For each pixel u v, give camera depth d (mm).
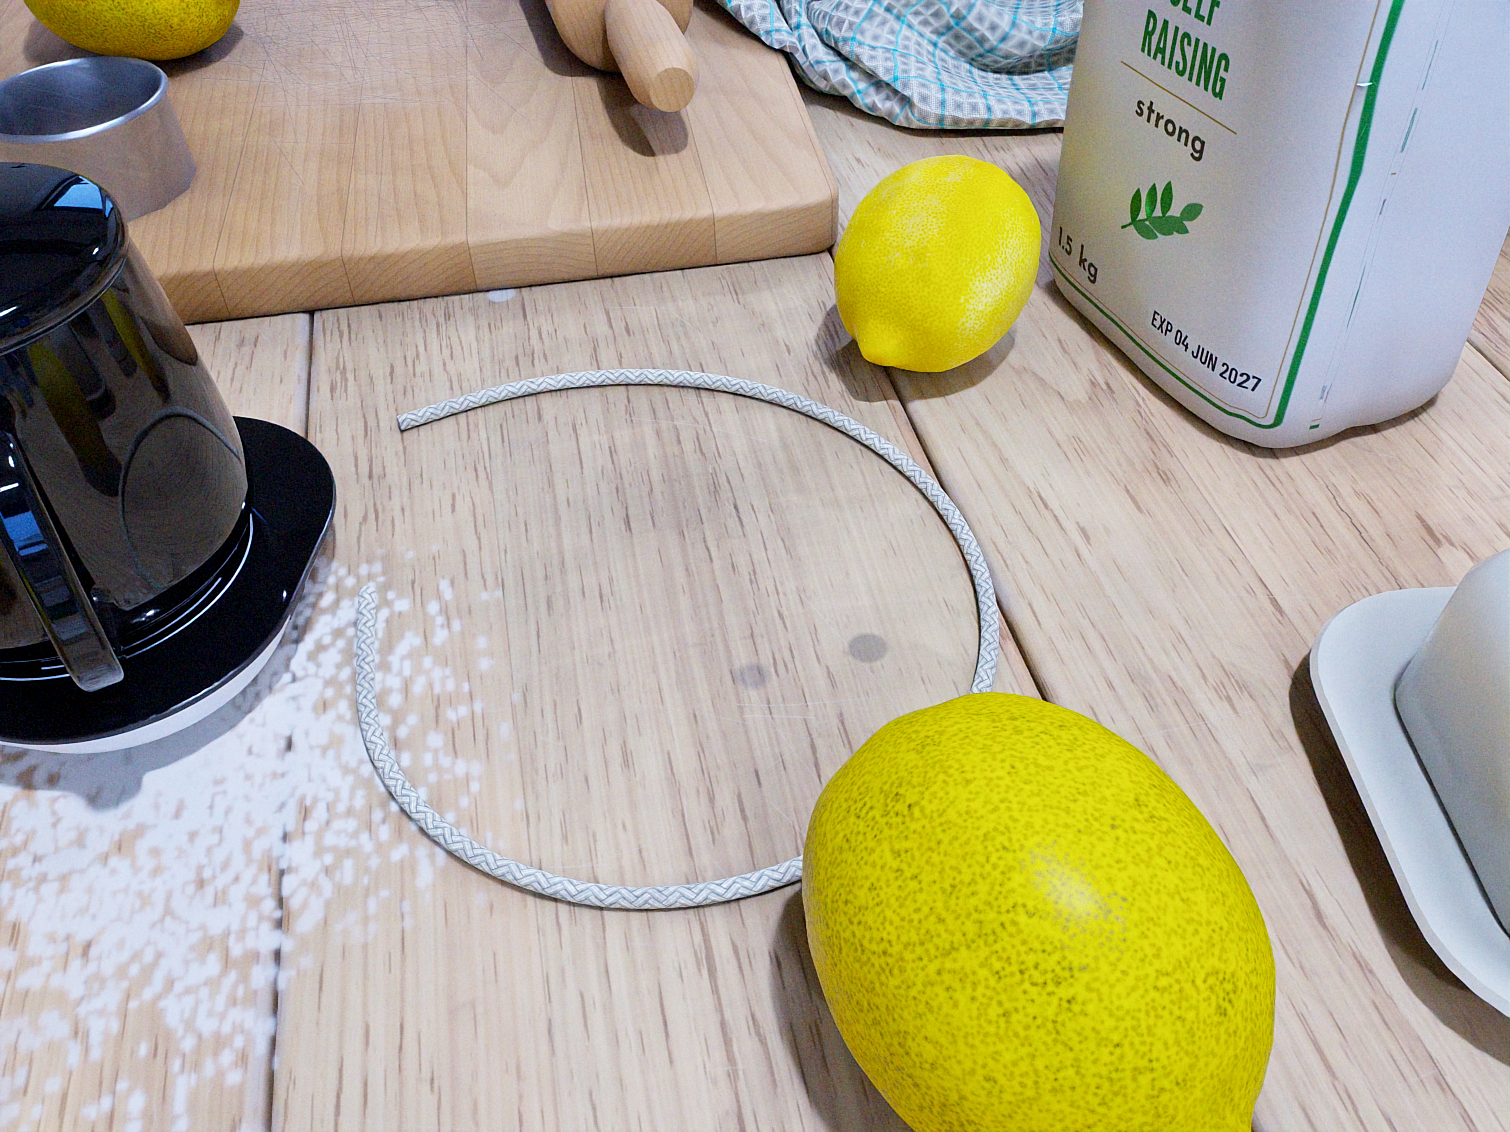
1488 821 275
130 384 288
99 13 524
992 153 529
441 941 286
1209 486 382
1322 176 329
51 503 283
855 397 418
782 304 457
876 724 324
